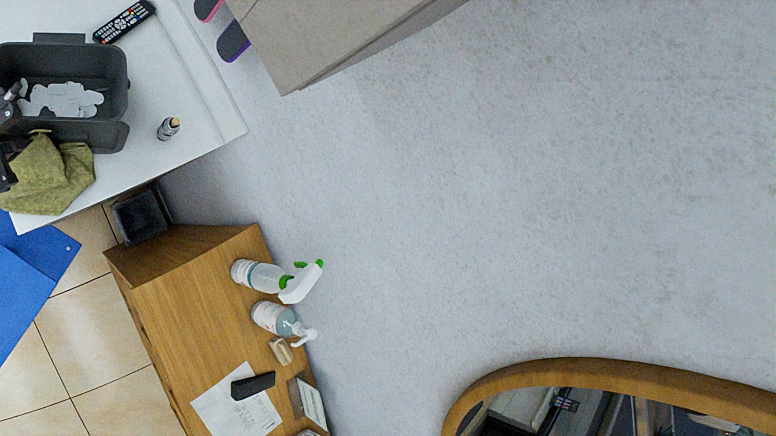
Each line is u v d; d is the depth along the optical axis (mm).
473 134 215
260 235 701
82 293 1478
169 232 1233
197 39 696
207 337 641
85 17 809
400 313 357
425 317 309
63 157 693
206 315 653
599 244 99
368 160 375
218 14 599
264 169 646
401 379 357
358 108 368
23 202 688
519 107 161
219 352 632
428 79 254
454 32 207
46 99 741
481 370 213
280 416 589
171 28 774
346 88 377
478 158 214
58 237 1526
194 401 601
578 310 112
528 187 163
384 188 358
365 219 406
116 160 724
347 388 510
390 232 361
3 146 474
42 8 810
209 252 688
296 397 602
